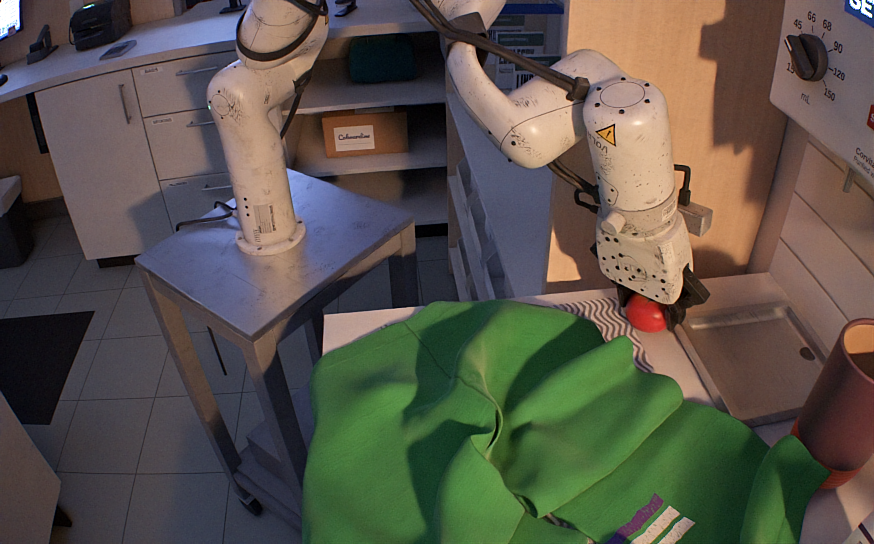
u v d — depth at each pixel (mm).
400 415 606
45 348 1962
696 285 605
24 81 1808
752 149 744
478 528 467
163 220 2204
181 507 1495
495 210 1302
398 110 2246
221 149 2067
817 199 670
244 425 1734
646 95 479
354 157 2312
